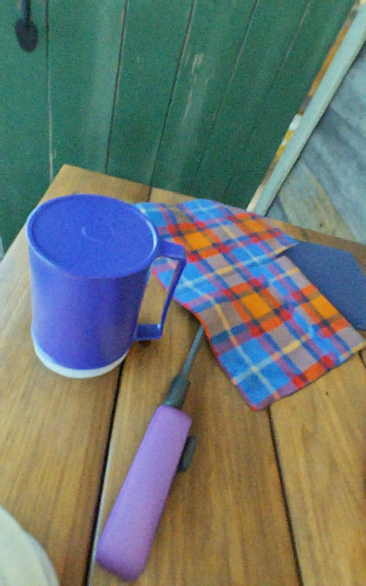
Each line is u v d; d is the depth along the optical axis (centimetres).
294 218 100.6
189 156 101.9
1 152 80.4
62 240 20.8
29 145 81.6
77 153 87.8
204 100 89.4
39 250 19.5
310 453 30.0
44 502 21.8
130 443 26.0
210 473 26.2
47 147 83.6
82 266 19.7
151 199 53.7
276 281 46.5
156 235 24.0
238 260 47.8
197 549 22.5
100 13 66.8
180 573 21.3
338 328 43.2
